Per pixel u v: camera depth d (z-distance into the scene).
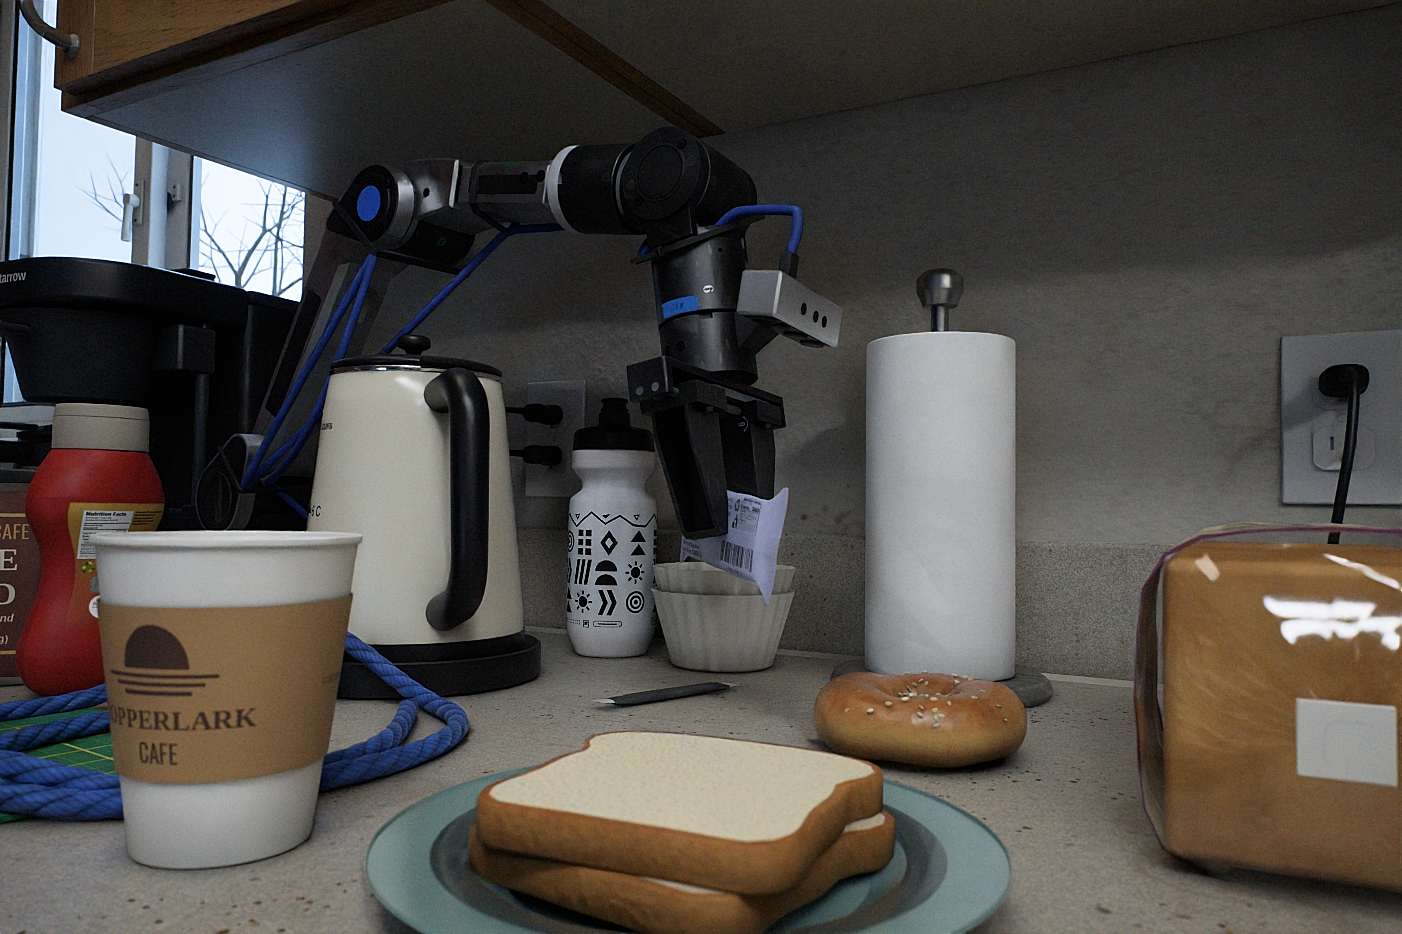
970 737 0.454
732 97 0.818
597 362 0.960
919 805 0.360
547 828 0.278
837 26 0.695
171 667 0.323
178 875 0.326
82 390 0.848
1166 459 0.712
